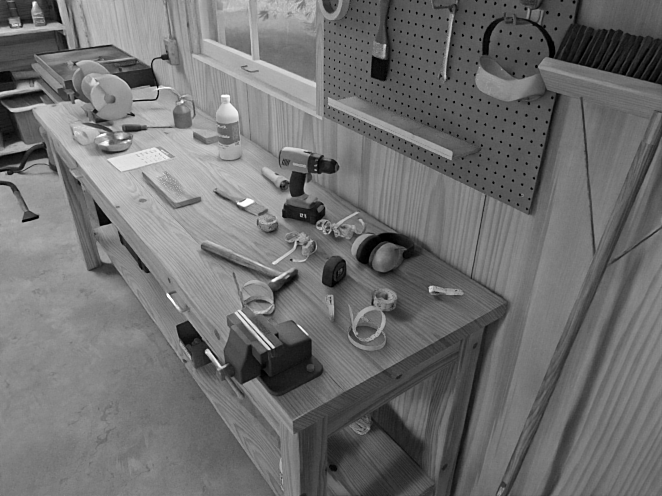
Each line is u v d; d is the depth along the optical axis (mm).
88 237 2976
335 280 1438
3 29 3891
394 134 1385
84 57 3206
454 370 1491
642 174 905
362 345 1242
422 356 1269
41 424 2171
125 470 2002
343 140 1782
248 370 1104
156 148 2210
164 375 2400
